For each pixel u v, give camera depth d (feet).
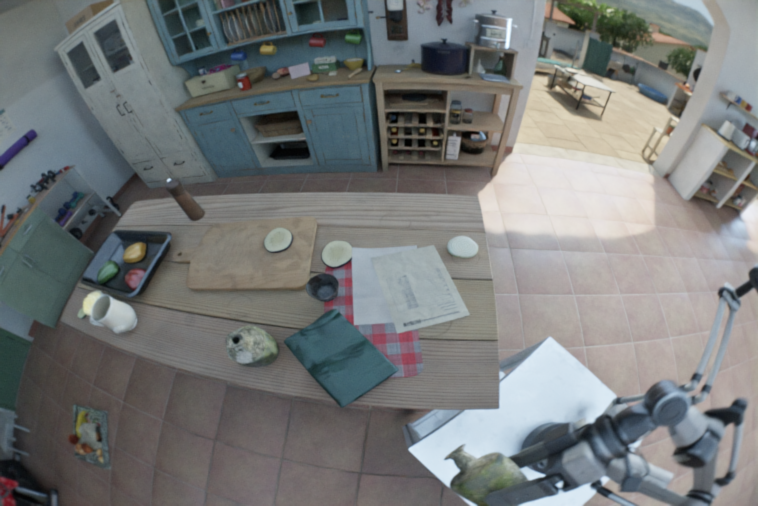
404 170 7.206
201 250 2.250
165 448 3.214
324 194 2.639
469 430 1.774
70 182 5.887
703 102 3.715
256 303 1.949
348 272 2.054
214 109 5.620
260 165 7.338
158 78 4.622
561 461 0.593
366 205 2.492
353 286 1.974
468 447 1.682
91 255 6.350
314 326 1.798
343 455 3.277
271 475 3.053
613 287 4.522
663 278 4.429
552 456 0.660
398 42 5.062
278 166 7.370
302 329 1.795
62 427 3.053
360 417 3.659
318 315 1.859
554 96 11.035
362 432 3.504
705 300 3.830
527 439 1.608
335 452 3.313
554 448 0.673
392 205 2.466
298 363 1.654
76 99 5.111
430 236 2.211
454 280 1.943
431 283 1.941
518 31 4.232
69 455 2.615
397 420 3.589
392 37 4.912
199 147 6.832
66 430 3.031
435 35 4.771
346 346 1.695
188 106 5.430
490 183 6.666
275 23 4.244
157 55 4.257
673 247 4.888
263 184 7.376
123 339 1.789
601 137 8.287
